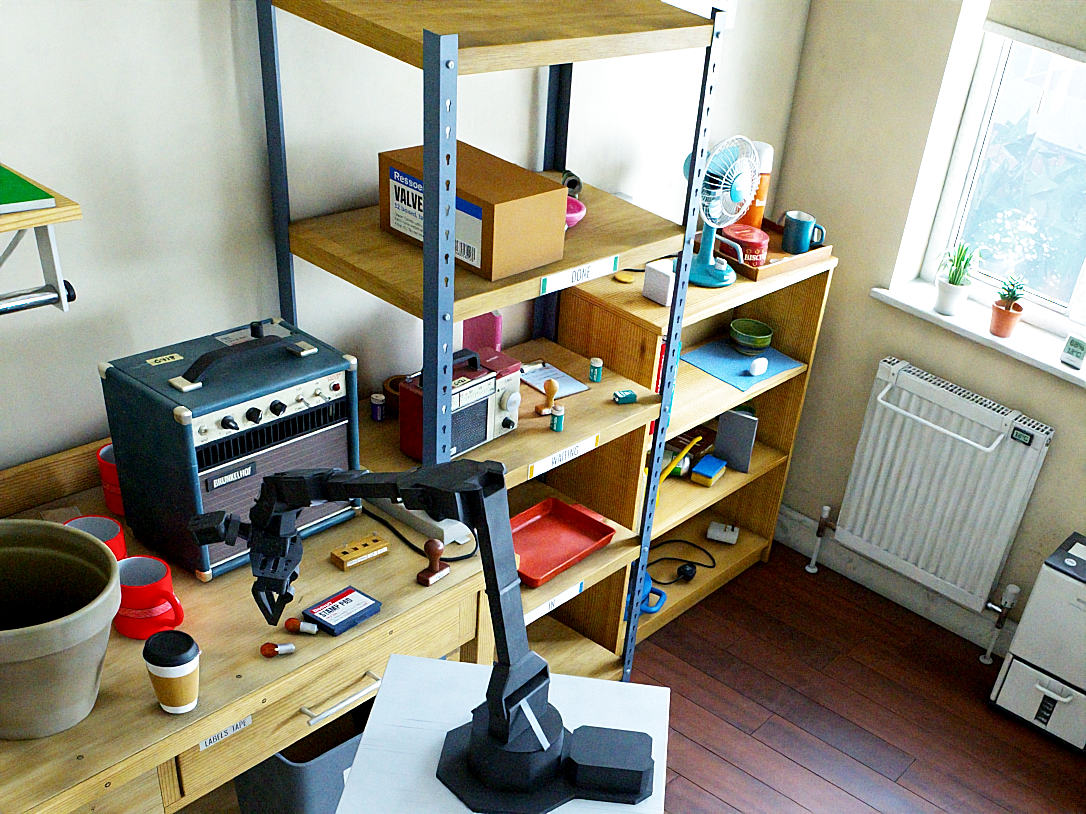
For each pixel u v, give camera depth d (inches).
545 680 65.47
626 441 115.69
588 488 121.29
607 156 109.25
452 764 66.52
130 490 73.45
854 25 123.40
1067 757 135.32
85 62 68.53
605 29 80.24
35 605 64.52
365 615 74.25
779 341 137.75
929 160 127.21
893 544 144.94
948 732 134.59
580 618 130.93
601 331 111.19
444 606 78.67
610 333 110.73
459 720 69.81
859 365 140.73
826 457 149.05
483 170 83.88
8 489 74.95
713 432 141.87
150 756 63.42
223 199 79.42
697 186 95.46
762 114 126.93
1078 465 131.85
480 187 81.26
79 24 67.37
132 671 67.56
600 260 89.56
